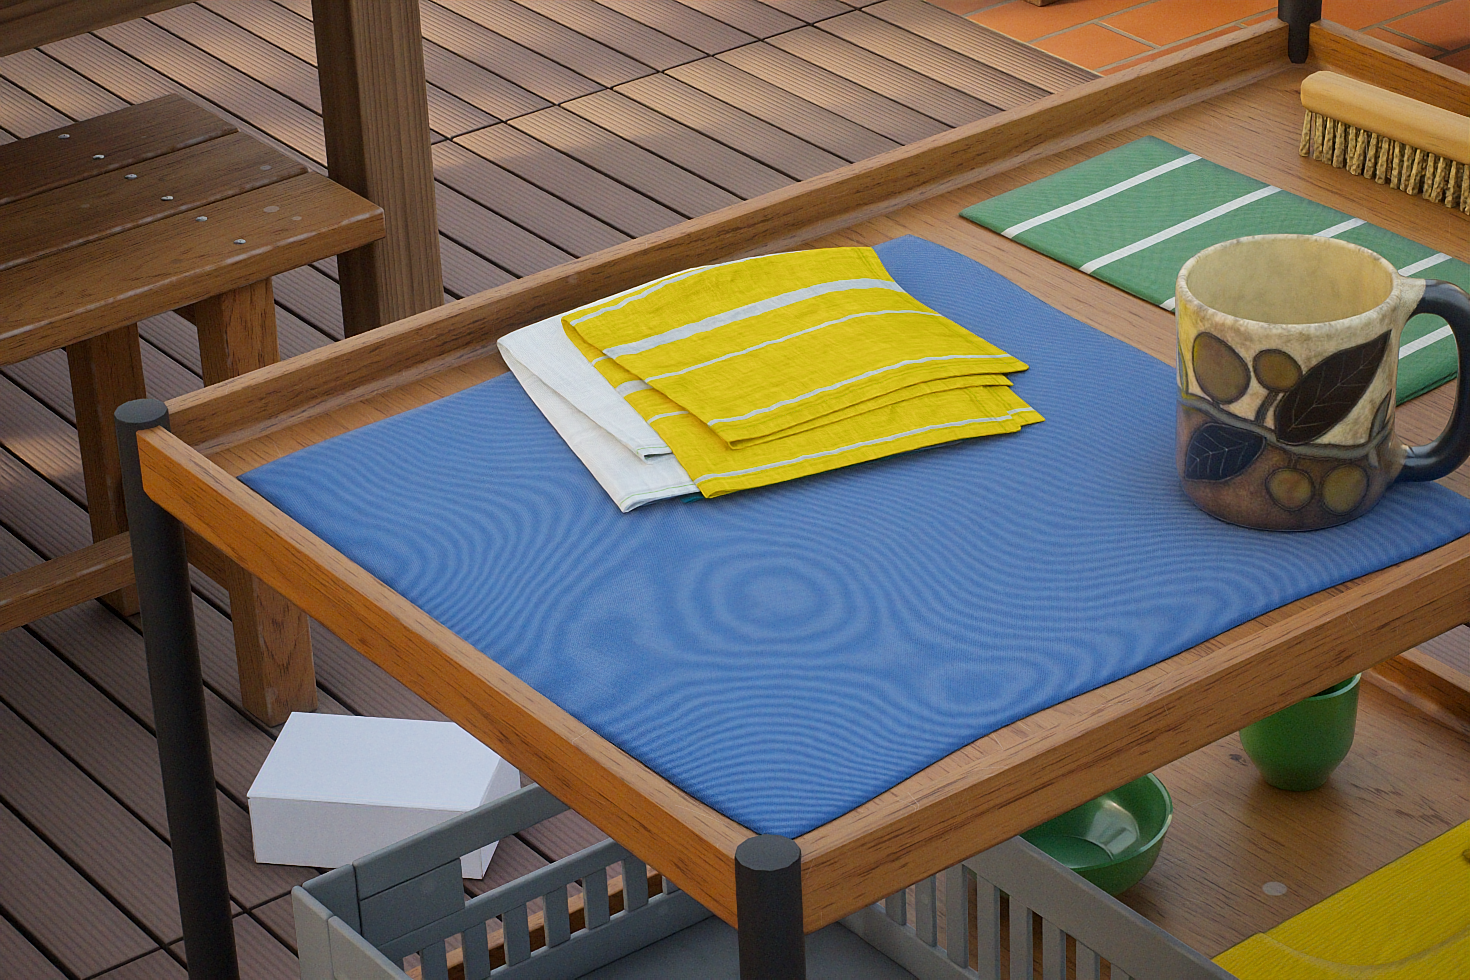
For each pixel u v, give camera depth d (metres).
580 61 4.585
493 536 1.694
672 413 1.758
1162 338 1.841
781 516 1.699
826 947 2.015
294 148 4.393
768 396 1.765
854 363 1.791
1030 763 1.473
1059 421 1.768
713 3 4.734
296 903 1.861
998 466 1.732
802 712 1.553
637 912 2.008
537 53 4.622
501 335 1.862
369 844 3.059
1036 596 1.628
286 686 3.264
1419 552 1.646
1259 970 1.997
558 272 1.876
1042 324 1.858
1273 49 2.125
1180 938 2.033
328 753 3.107
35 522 3.618
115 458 3.378
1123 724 1.499
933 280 1.907
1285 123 2.064
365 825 3.051
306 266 4.102
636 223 4.163
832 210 1.966
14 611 3.222
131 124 3.299
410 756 3.098
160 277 3.020
